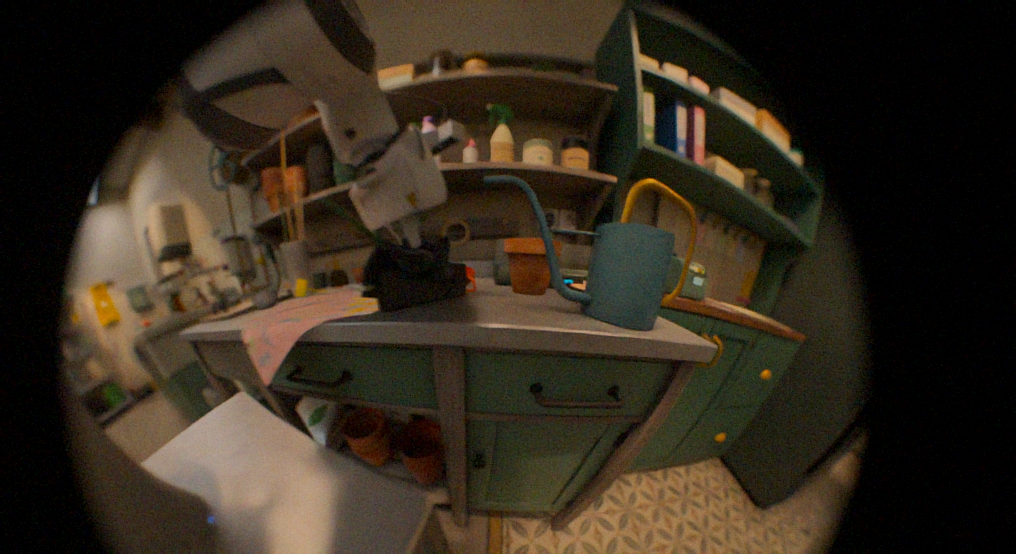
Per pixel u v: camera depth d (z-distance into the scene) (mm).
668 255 167
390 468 728
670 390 248
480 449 407
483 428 371
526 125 457
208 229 689
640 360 247
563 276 475
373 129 131
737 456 566
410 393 326
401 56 317
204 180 509
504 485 497
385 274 248
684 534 451
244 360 361
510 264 396
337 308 315
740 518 377
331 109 104
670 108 208
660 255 167
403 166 142
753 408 467
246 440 157
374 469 717
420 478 640
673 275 382
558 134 457
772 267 360
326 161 454
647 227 159
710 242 479
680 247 537
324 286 748
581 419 311
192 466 107
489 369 284
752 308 508
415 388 319
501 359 273
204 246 743
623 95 237
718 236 454
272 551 78
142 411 790
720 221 422
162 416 841
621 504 658
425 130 385
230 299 312
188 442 129
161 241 506
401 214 201
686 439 597
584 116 365
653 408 278
